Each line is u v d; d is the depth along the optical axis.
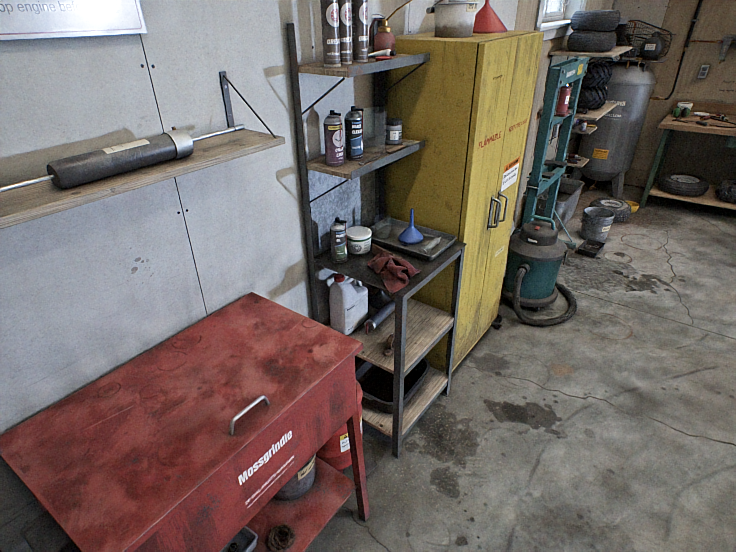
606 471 2.047
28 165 1.031
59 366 1.218
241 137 1.336
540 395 2.434
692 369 2.597
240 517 1.200
